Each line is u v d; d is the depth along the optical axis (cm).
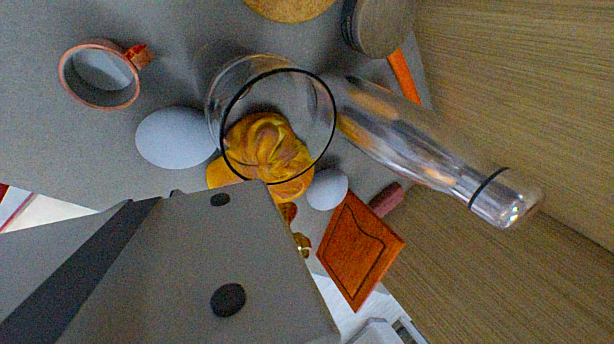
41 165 24.5
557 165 35.7
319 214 51.9
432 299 52.3
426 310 52.1
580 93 25.2
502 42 27.3
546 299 43.7
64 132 23.9
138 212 7.3
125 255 6.0
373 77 38.1
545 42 23.9
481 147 47.5
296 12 26.1
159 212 7.8
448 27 31.3
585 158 31.0
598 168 30.7
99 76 22.7
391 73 39.4
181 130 23.3
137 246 6.3
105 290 5.1
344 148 44.1
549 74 26.1
